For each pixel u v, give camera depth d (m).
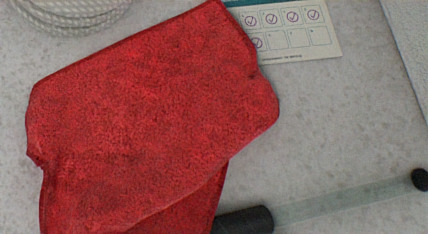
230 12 0.502
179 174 0.419
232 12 0.502
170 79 0.471
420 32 0.483
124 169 0.436
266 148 0.452
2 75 0.479
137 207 0.403
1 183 0.441
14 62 0.484
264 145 0.453
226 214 0.415
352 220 0.429
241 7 0.504
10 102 0.469
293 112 0.465
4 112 0.465
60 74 0.475
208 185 0.433
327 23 0.497
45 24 0.486
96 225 0.396
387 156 0.449
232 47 0.473
